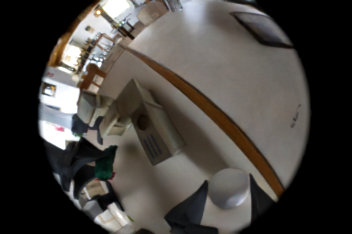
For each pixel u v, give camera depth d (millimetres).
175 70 216
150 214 154
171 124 166
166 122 152
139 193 184
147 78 234
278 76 101
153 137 108
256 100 128
